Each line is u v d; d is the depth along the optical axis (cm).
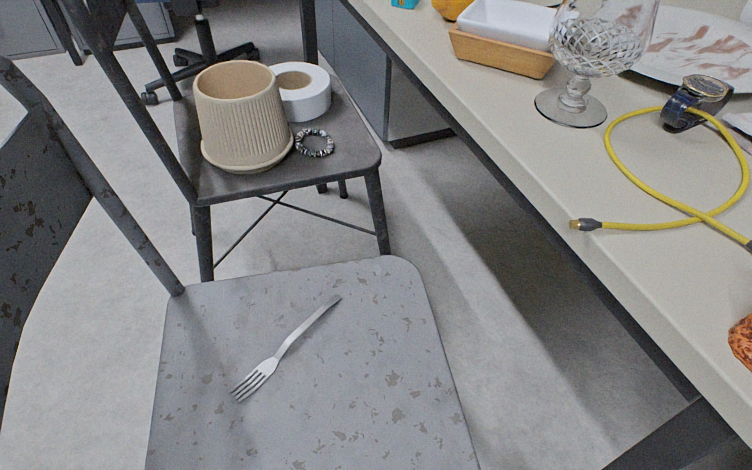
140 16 86.2
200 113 76.7
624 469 41.4
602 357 110.6
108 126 167.7
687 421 33.3
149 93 174.4
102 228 134.2
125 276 122.9
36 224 42.6
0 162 38.3
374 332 62.7
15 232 40.0
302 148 87.2
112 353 107.9
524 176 42.0
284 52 208.5
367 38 143.8
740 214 38.2
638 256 34.8
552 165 41.8
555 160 42.3
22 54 197.8
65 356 107.0
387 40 62.2
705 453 32.6
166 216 138.1
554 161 42.2
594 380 106.6
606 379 106.8
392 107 147.8
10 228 39.4
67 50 190.7
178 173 73.8
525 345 112.3
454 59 54.7
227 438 52.9
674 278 33.4
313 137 91.6
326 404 55.9
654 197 39.3
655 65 54.1
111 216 53.7
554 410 101.6
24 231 41.0
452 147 164.3
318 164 86.1
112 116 172.0
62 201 46.3
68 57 201.1
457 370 107.5
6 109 173.4
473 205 144.7
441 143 165.7
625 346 112.7
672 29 60.6
